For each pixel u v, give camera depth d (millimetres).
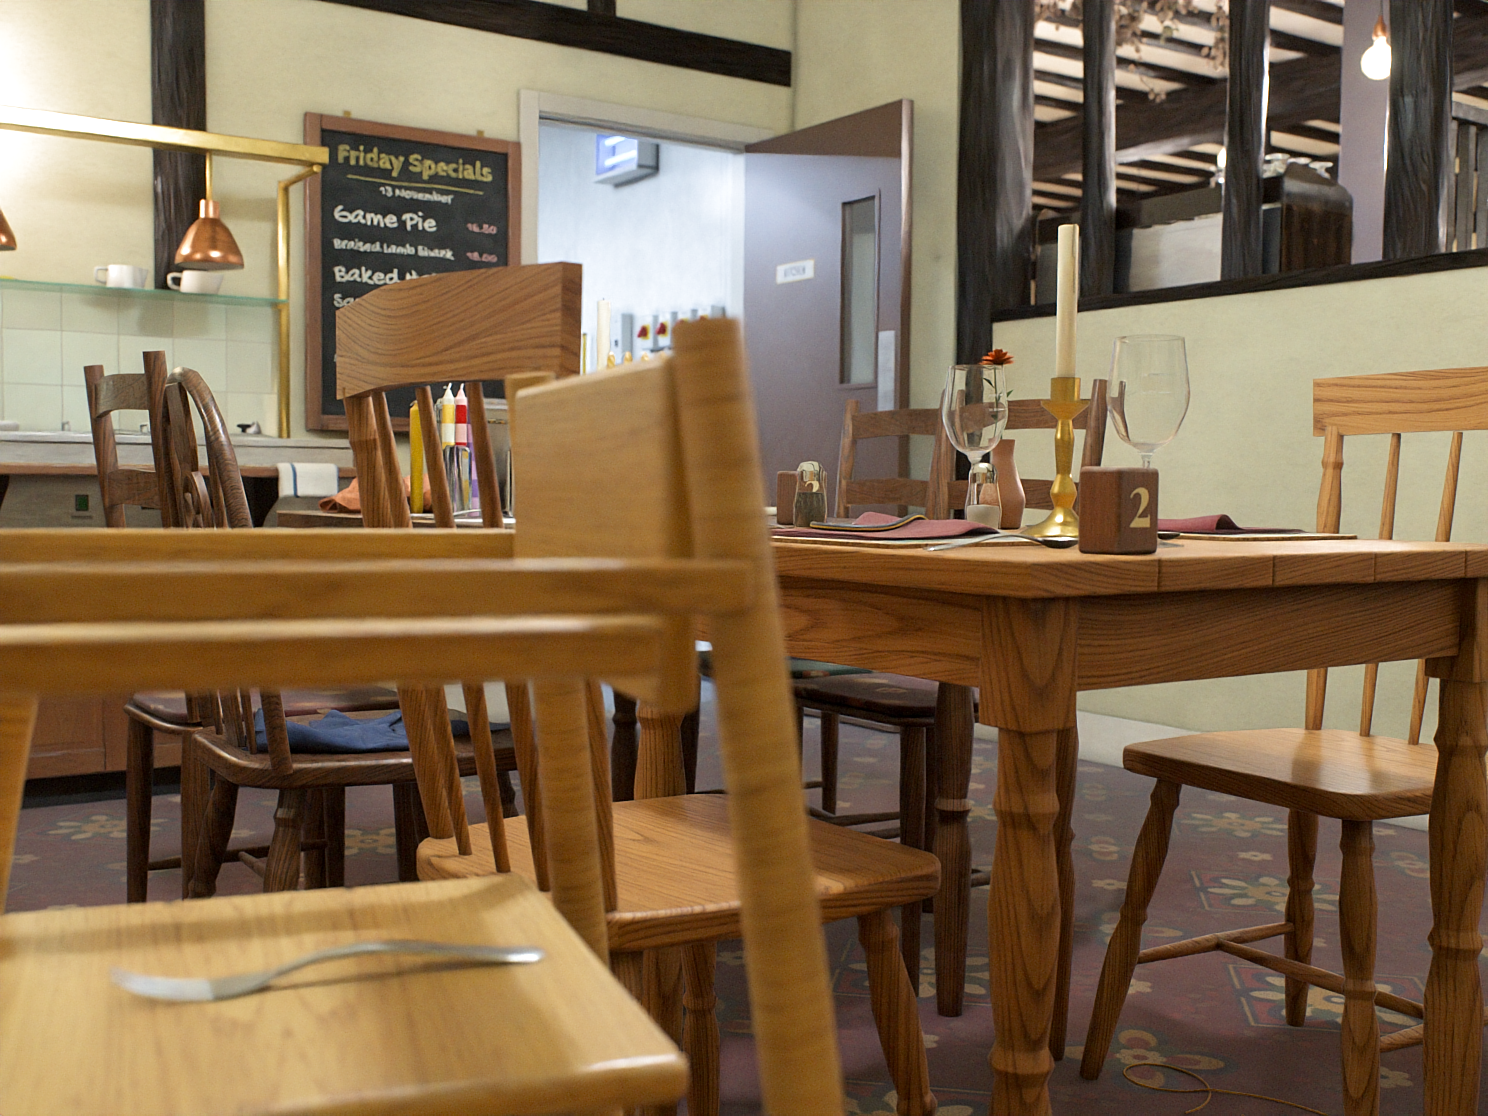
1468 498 3498
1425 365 3580
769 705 601
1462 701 1617
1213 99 8310
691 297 6224
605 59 5182
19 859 3207
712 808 1620
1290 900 2231
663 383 628
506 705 5072
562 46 5092
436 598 552
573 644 585
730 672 602
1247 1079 2078
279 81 4580
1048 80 8269
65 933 795
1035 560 1205
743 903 609
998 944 1272
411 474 2580
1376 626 1528
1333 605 1487
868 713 2436
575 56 5120
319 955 721
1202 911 2898
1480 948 1628
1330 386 2231
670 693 633
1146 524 1327
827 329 5124
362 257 4730
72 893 2950
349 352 1419
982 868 3207
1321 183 4165
